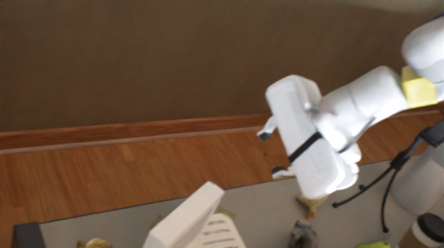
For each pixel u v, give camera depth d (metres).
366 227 1.005
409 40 0.618
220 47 2.085
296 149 0.734
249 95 2.435
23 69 1.688
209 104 2.331
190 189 2.114
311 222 0.955
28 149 1.936
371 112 0.662
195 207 0.716
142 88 2.035
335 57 2.561
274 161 2.488
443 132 0.828
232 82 2.295
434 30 0.597
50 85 1.793
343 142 0.656
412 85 0.632
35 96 1.797
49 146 1.986
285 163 2.510
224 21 1.986
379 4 2.413
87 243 0.676
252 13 2.031
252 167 2.386
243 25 2.056
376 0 2.377
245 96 2.425
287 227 0.919
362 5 2.352
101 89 1.929
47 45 1.665
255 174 2.353
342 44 2.506
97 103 1.973
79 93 1.889
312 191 0.712
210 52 2.077
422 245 0.916
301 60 2.434
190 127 2.363
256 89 2.427
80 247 0.706
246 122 2.567
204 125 2.406
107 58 1.831
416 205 1.090
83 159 2.020
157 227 0.662
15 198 1.755
